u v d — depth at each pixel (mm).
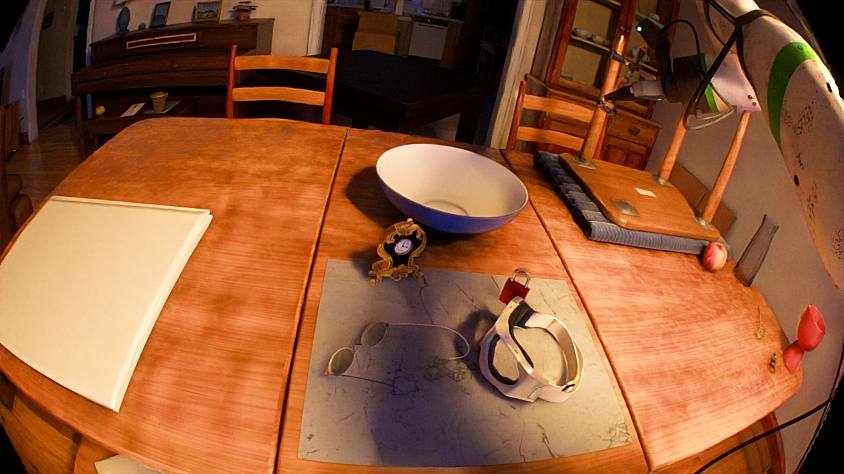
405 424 405
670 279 734
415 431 399
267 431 362
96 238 501
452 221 617
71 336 341
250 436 352
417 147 821
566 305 617
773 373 500
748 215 1548
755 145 1462
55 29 2535
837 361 558
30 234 451
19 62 1676
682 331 595
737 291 746
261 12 2162
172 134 925
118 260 477
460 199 813
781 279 1238
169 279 481
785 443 813
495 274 657
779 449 837
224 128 992
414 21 6053
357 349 483
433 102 1512
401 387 447
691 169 2080
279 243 626
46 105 3171
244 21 1929
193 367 402
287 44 2321
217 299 500
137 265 480
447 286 612
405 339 511
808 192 117
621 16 1934
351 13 5912
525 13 2248
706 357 541
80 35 3477
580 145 1411
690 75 440
